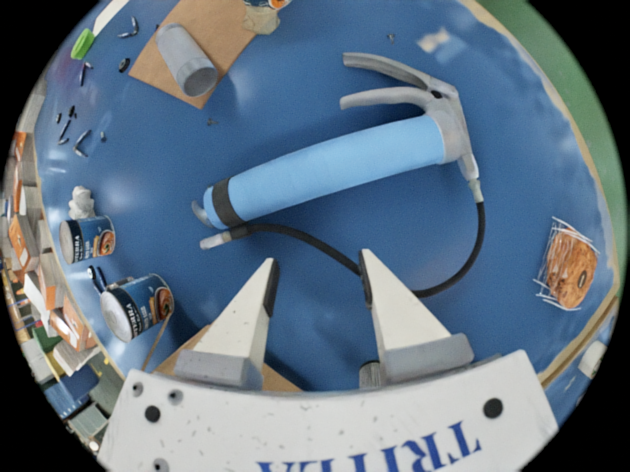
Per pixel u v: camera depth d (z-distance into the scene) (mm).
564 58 589
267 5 231
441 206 260
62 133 373
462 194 252
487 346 269
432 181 257
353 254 286
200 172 306
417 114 248
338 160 218
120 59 311
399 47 235
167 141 310
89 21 325
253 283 107
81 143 362
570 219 215
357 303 293
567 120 189
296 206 289
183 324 352
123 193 342
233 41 266
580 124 666
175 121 303
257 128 284
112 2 297
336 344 307
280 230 254
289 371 327
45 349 1392
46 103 414
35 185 566
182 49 222
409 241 272
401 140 204
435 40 222
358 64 246
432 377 56
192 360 68
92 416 1981
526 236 239
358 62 244
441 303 275
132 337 247
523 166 227
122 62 300
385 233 276
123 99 320
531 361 254
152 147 317
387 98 226
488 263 256
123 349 421
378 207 273
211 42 271
